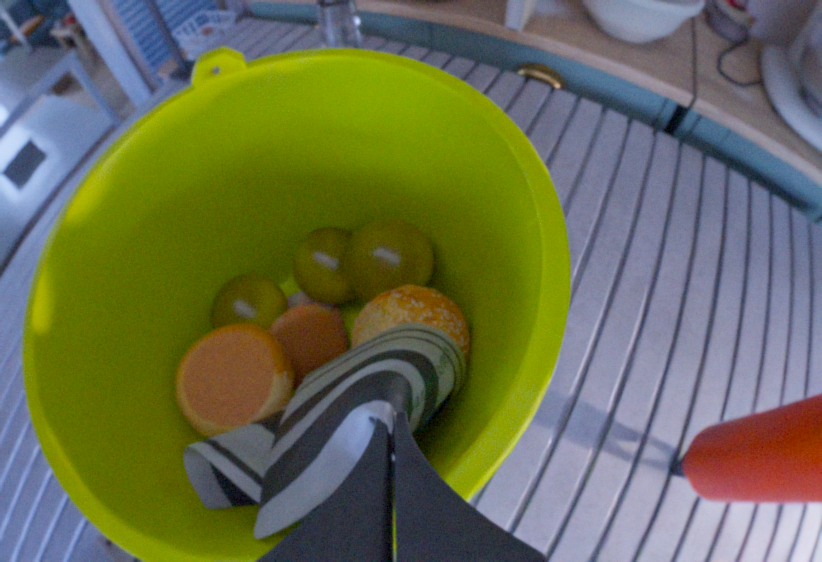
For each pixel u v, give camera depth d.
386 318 0.279
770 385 0.360
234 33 0.723
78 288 0.219
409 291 0.293
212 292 0.364
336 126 0.300
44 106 1.851
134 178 0.252
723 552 0.291
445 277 0.362
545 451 0.361
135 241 0.270
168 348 0.303
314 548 0.072
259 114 0.285
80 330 0.213
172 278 0.313
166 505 0.166
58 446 0.146
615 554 0.310
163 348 0.297
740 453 0.214
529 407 0.146
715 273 0.426
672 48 0.552
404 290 0.290
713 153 0.585
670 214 0.469
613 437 0.359
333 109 0.286
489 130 0.214
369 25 0.720
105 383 0.217
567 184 0.490
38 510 0.335
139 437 0.213
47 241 0.199
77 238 0.218
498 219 0.236
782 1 0.501
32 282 0.186
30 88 1.098
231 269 0.378
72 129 1.647
